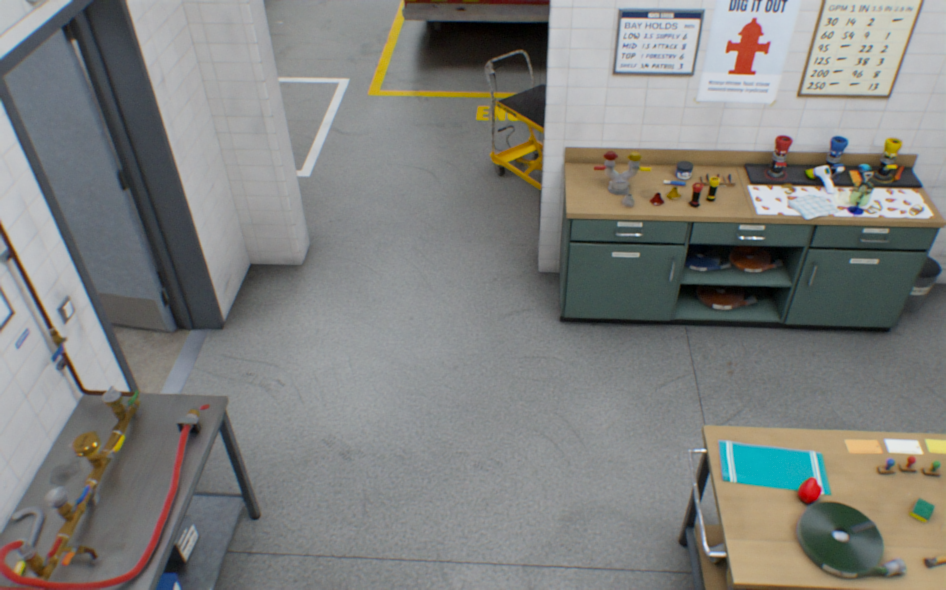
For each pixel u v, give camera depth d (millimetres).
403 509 3875
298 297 5091
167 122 4064
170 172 4132
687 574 3598
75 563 2743
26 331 2958
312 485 3987
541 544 3721
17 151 2877
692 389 4456
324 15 8692
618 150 4610
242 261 5205
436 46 8042
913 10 4000
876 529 2807
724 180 4481
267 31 4497
